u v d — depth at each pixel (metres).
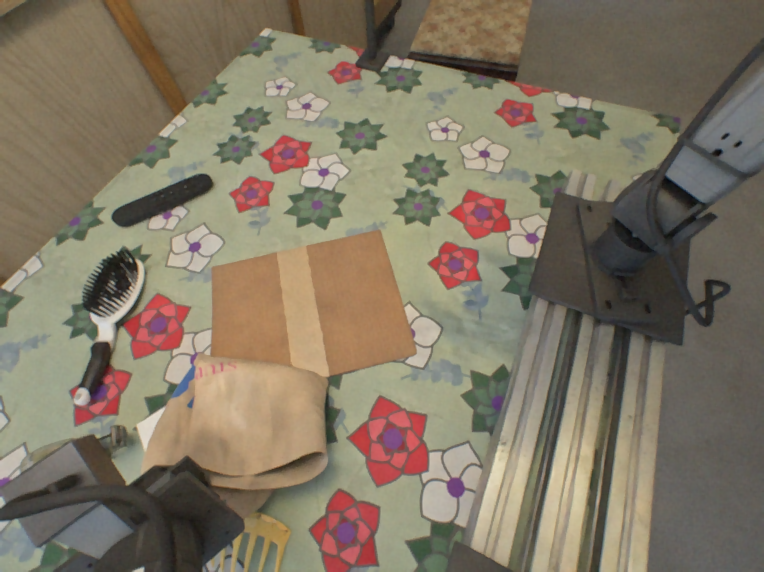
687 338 1.193
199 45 0.944
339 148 0.678
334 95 0.752
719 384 1.121
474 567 0.340
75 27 0.697
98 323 0.509
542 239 0.513
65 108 0.727
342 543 0.392
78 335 0.524
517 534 0.388
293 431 0.385
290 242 0.583
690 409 1.092
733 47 1.893
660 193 0.358
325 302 0.524
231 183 0.650
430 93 0.740
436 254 0.559
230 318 0.519
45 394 0.486
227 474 0.359
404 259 0.557
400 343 0.491
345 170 0.651
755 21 1.991
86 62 0.732
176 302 0.542
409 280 0.540
